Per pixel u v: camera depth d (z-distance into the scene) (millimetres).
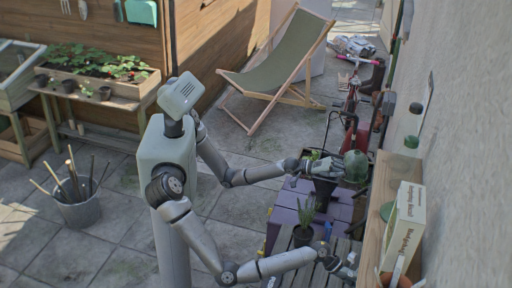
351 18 6864
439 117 1284
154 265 2696
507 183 601
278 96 3864
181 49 3448
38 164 3465
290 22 4138
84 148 3676
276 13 4646
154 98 3149
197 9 3565
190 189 1604
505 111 676
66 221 2960
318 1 4436
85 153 3618
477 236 684
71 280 2553
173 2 2974
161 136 1536
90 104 3697
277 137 3939
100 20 3177
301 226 1747
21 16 3404
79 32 3301
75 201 3048
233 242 2890
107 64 3234
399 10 5321
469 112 922
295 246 1740
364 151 3203
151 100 3108
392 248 968
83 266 2649
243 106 4369
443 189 1023
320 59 4925
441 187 1051
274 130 4032
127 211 3079
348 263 1638
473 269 662
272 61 4149
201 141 1810
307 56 3802
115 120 3706
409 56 2792
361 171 2982
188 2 3367
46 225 2915
